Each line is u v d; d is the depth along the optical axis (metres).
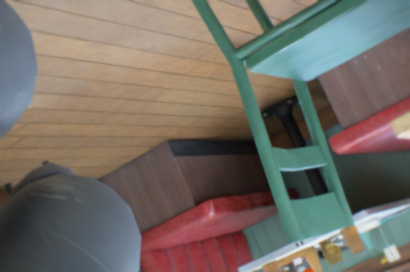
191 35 2.931
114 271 0.100
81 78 2.886
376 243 5.015
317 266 4.232
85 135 3.572
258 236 5.358
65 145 3.592
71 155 3.786
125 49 2.795
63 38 2.495
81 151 3.791
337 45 1.942
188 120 4.062
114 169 4.404
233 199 4.373
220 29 1.860
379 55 3.783
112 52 2.772
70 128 3.387
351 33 1.892
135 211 4.357
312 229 1.921
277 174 1.801
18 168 3.630
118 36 2.660
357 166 5.069
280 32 1.798
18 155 3.445
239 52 1.838
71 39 2.527
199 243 4.757
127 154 4.207
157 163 4.299
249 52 1.834
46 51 2.535
